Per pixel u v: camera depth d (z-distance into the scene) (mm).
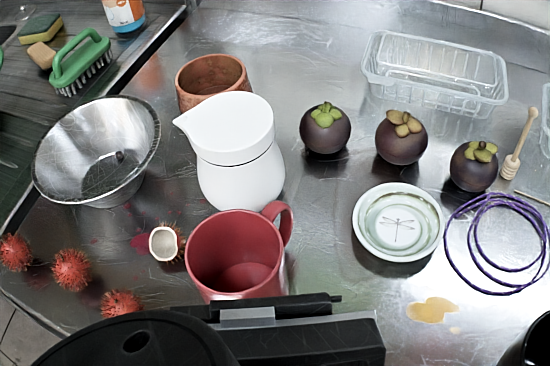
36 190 554
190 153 560
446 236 453
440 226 440
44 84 701
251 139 407
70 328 417
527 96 587
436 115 571
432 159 525
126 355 80
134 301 398
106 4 702
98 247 481
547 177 493
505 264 428
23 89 702
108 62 715
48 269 464
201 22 758
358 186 509
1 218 512
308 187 513
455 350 378
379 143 502
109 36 767
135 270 460
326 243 465
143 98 637
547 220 454
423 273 433
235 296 335
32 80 715
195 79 592
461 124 558
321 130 504
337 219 483
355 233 446
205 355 74
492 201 479
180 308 190
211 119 428
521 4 566
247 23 742
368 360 165
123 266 463
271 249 412
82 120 539
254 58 675
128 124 546
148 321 89
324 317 182
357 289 430
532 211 461
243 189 441
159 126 495
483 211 468
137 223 498
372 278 436
